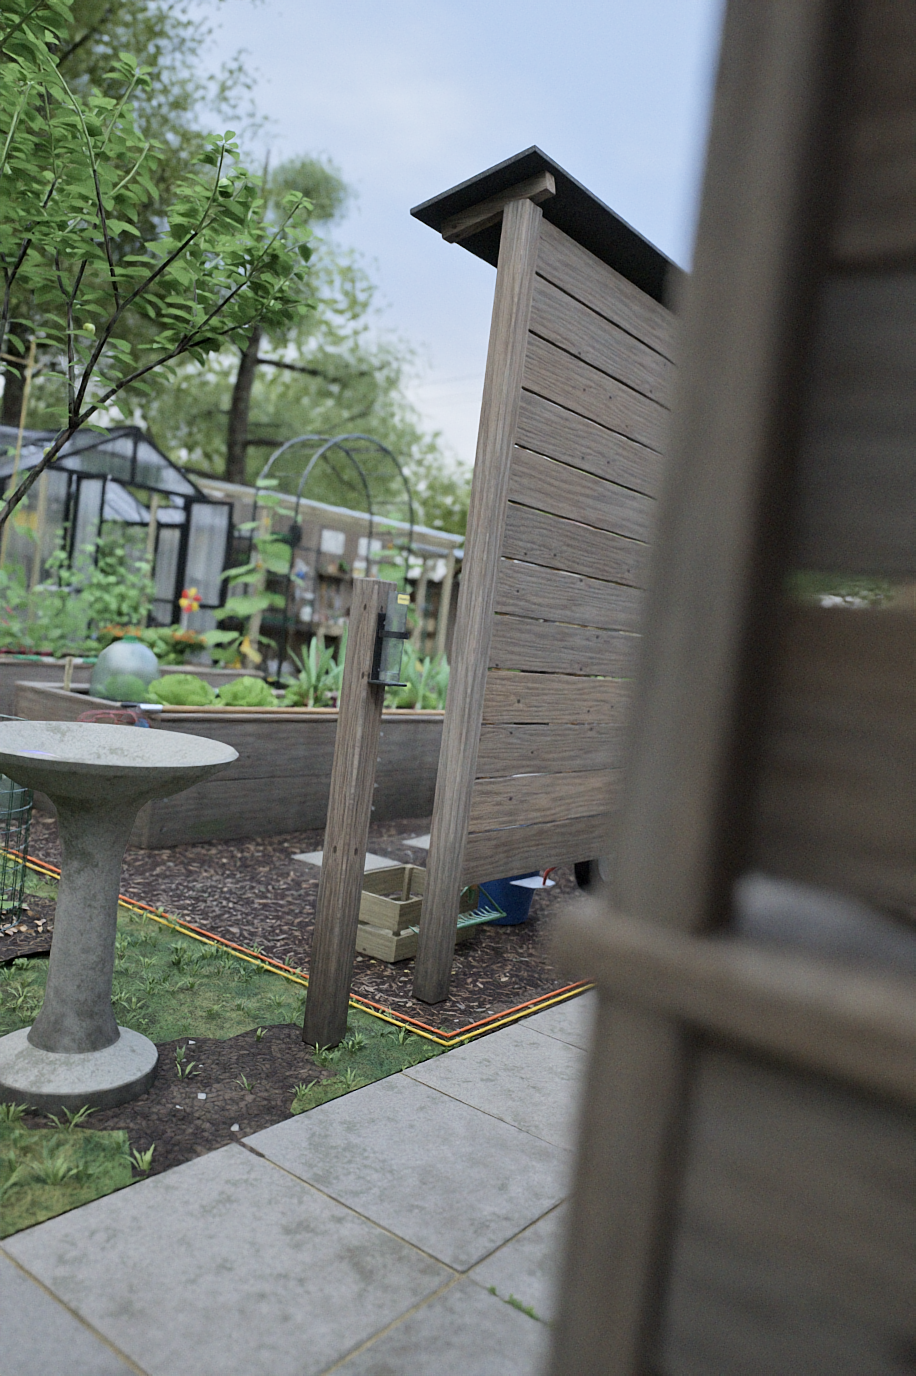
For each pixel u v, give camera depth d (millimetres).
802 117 372
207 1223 1540
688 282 396
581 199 2579
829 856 400
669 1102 390
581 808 3061
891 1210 347
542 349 2606
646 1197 394
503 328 2477
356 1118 1918
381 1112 1953
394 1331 1351
